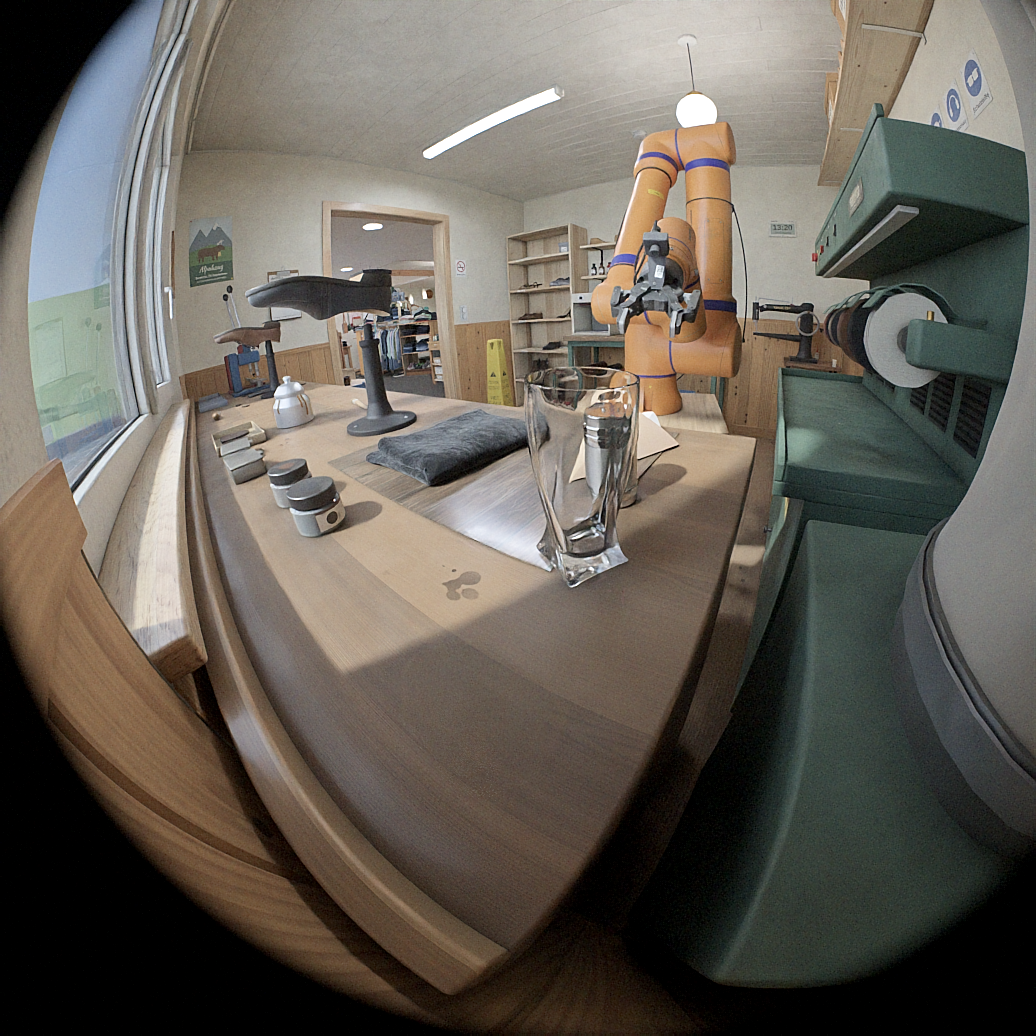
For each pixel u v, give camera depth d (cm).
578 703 15.2
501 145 210.3
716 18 80.6
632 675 16.9
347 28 62.4
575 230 310.0
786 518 79.5
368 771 9.8
